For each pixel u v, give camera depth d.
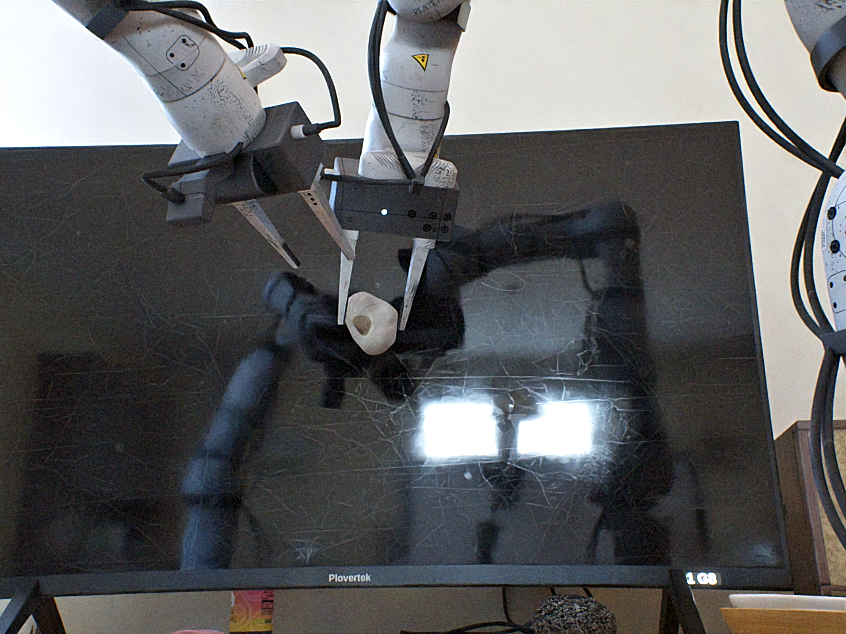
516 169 1.249
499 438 1.156
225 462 1.170
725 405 1.150
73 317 1.234
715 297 1.186
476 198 1.242
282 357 1.201
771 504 1.117
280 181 0.868
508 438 1.156
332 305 1.216
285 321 1.214
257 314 1.219
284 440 1.173
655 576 1.105
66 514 1.167
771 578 1.097
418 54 0.904
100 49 1.662
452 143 1.265
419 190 0.903
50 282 1.248
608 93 1.580
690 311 1.184
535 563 1.115
